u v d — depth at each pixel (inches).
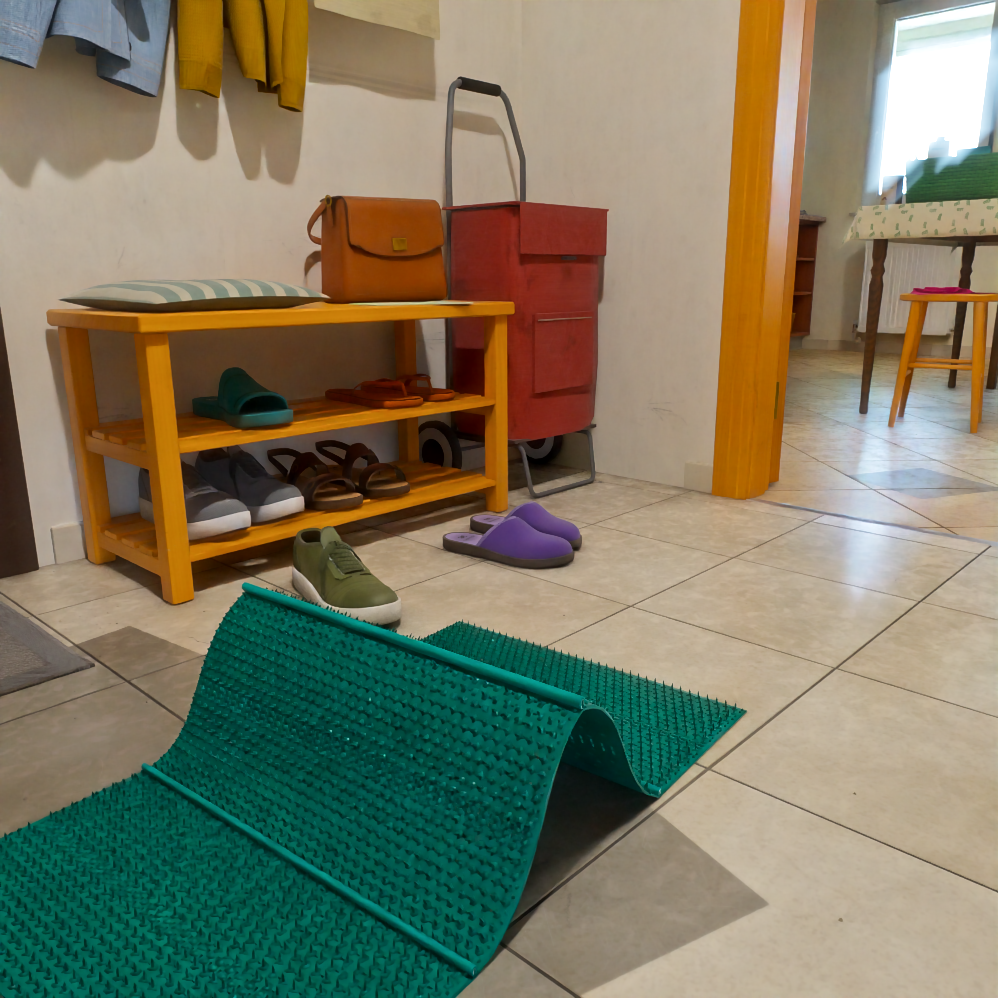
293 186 71.77
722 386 78.82
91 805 33.46
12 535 59.77
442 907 27.64
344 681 33.15
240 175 68.20
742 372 77.35
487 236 75.66
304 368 75.56
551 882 29.54
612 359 87.52
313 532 57.89
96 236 61.11
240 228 68.96
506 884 27.15
